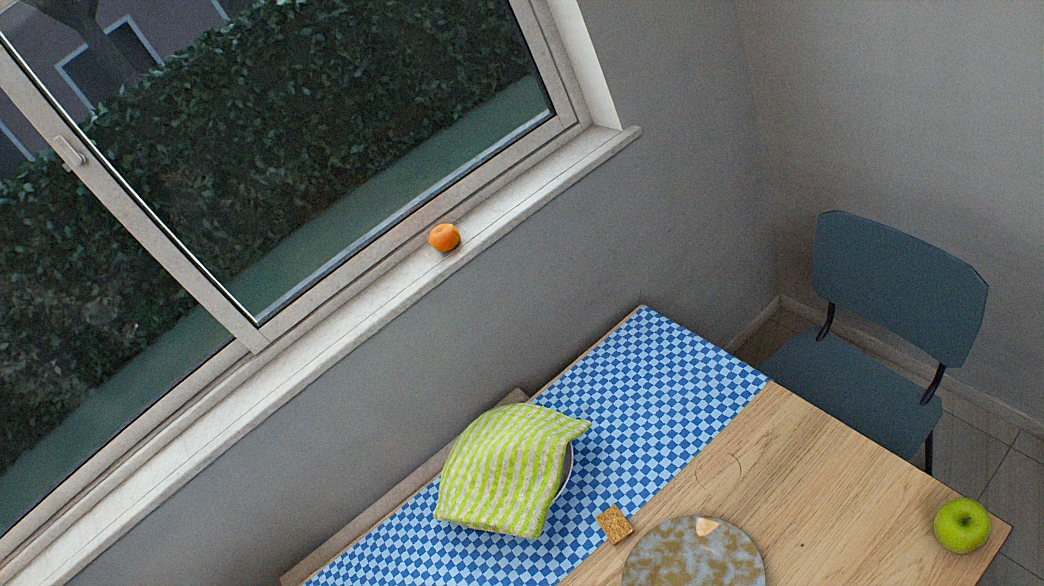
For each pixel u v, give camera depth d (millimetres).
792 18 1106
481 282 1137
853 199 1327
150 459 963
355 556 965
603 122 1215
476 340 1195
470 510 883
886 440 1022
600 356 1108
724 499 799
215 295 933
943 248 1173
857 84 1089
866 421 1073
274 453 1020
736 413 898
